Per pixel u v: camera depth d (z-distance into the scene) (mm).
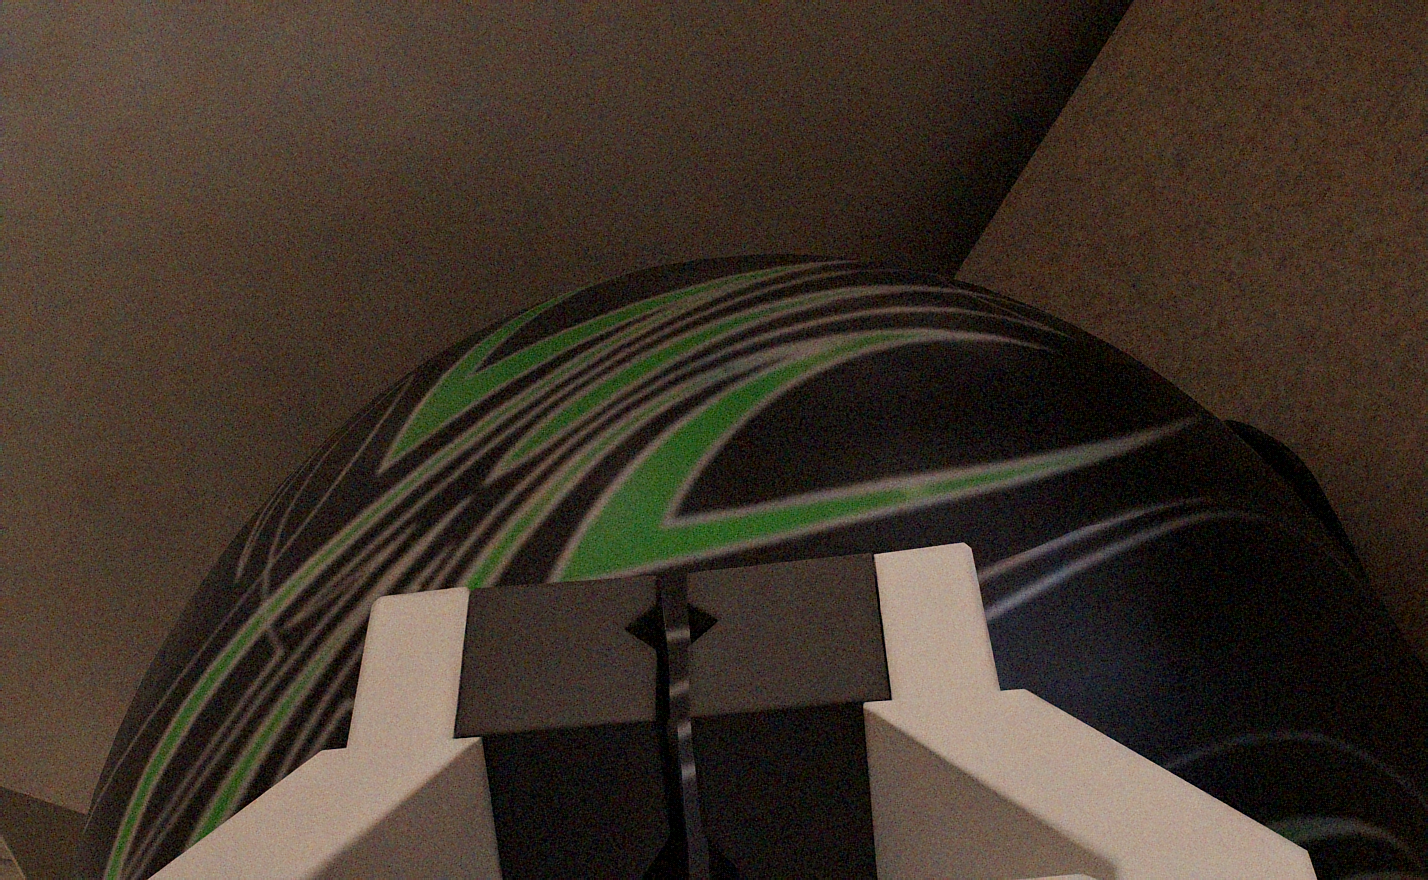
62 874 712
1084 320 776
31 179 704
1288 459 653
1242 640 546
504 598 151
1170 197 764
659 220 799
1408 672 612
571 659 145
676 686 508
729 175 802
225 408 766
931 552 152
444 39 737
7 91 689
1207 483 568
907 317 571
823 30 790
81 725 801
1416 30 719
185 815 544
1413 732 596
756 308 571
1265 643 551
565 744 140
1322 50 739
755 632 146
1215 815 126
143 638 795
